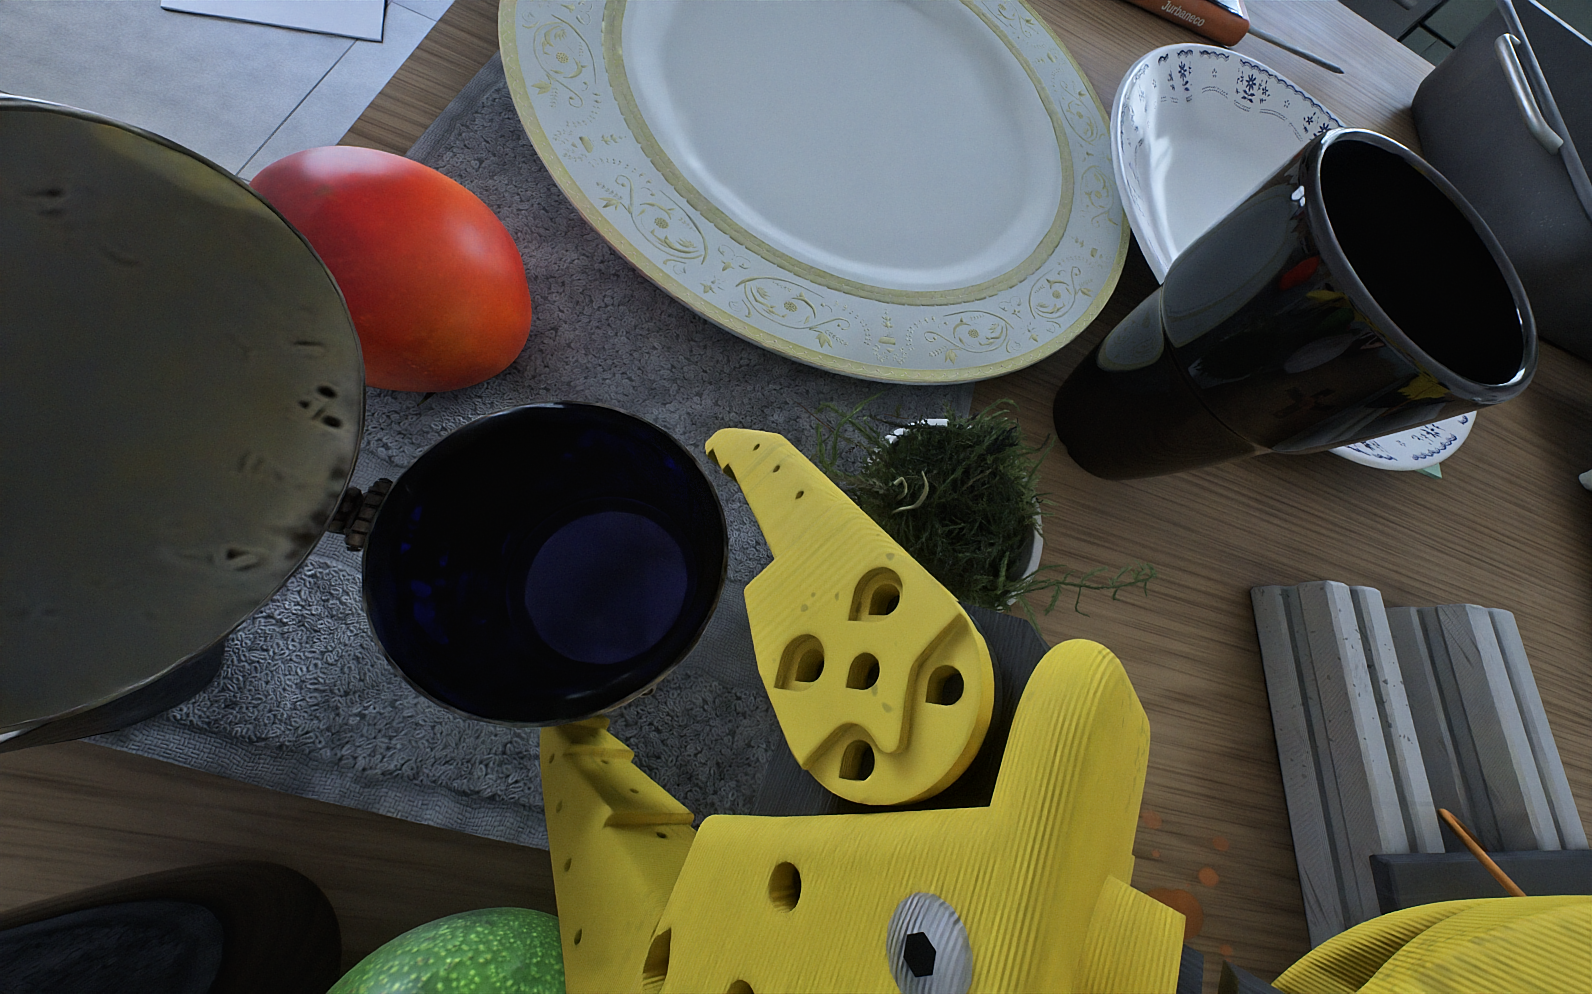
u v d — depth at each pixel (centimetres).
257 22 108.0
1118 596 19.7
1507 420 32.1
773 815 5.0
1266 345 12.5
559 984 9.2
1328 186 14.4
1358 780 17.2
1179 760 18.5
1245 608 21.4
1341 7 43.6
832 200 19.3
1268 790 19.2
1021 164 23.2
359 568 12.8
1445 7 114.1
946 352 18.1
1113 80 29.9
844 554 5.2
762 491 8.7
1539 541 29.3
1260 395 13.2
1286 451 14.6
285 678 11.8
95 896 8.1
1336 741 18.0
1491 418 31.6
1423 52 121.6
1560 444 33.3
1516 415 32.6
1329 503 24.9
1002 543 14.4
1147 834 17.3
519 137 17.4
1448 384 10.9
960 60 24.0
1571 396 35.6
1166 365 15.3
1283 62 37.3
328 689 11.9
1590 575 29.9
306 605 12.3
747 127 19.1
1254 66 29.5
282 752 11.4
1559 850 18.3
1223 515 22.6
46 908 7.6
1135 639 19.4
